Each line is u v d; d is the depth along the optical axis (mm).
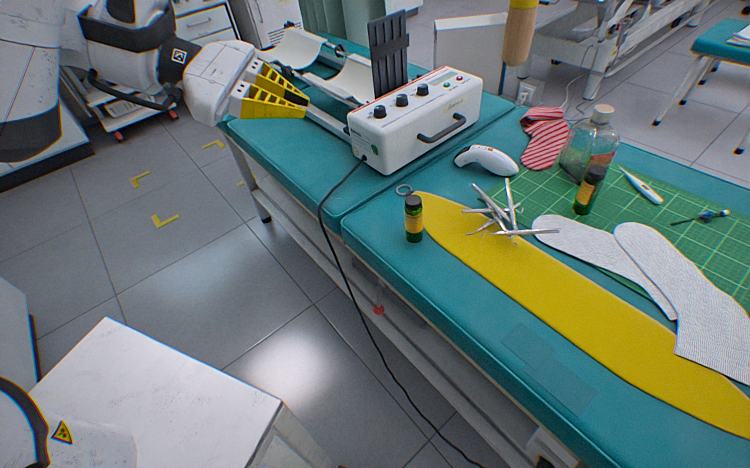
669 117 1990
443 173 839
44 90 320
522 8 373
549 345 539
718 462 425
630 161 806
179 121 2504
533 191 766
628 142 1874
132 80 376
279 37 2636
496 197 764
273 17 2539
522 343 545
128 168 2156
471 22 2084
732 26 1691
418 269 658
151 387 560
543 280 616
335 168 892
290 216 1410
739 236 638
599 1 1970
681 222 671
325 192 833
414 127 805
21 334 1225
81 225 1834
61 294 1533
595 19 3050
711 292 565
